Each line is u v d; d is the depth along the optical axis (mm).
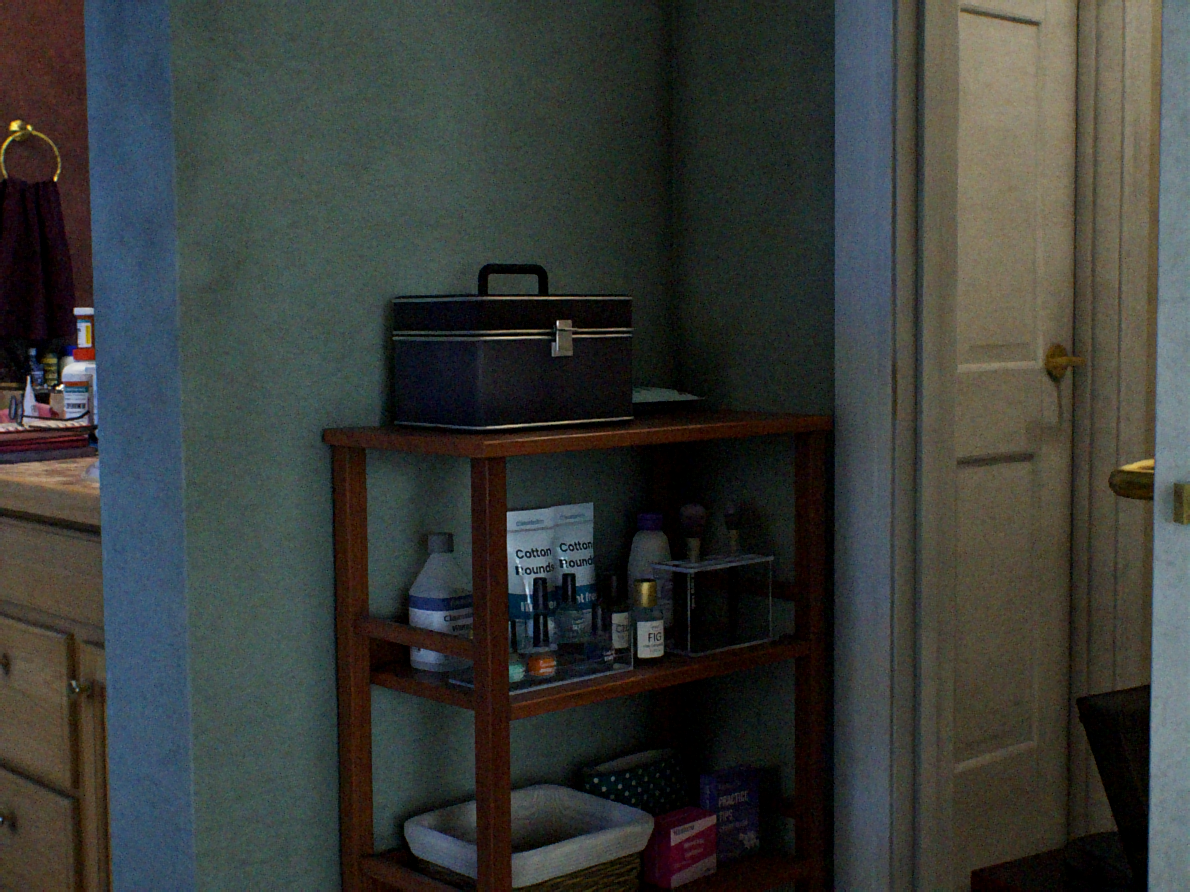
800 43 2132
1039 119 3064
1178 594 863
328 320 1940
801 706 2107
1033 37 3045
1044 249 3087
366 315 1975
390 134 1986
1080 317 3153
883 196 2040
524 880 1836
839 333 2096
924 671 2101
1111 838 2789
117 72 1877
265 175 1874
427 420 1871
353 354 1966
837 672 2131
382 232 1985
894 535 2068
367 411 1983
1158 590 871
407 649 1998
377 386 1991
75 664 2497
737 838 2121
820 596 2098
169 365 1830
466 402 1818
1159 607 871
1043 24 3052
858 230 2065
